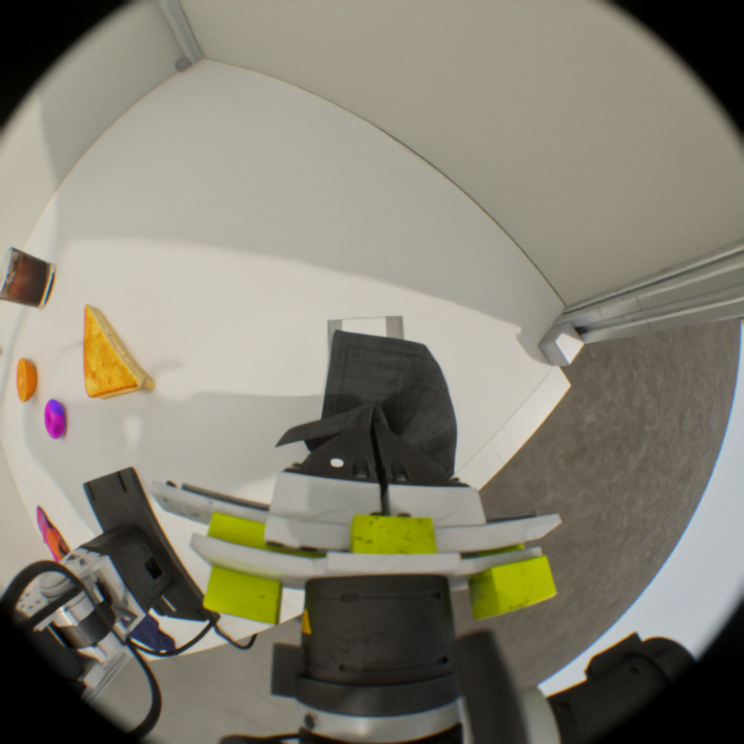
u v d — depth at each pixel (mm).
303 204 224
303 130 228
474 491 114
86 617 56
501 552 96
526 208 184
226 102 230
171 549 202
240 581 80
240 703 345
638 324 129
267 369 217
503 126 132
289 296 220
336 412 215
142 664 60
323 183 225
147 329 216
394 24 90
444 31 79
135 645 88
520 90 94
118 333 214
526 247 220
